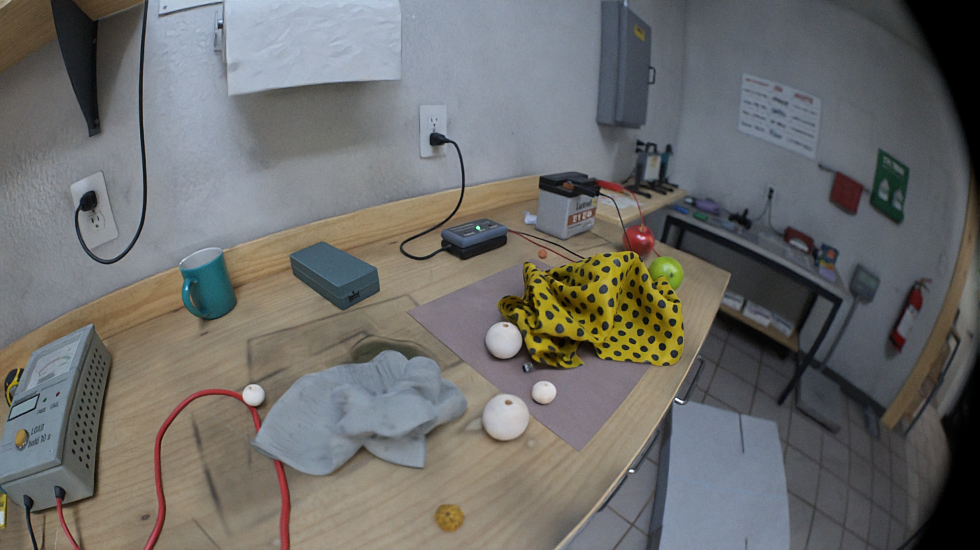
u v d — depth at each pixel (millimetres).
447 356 401
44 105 170
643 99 1071
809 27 642
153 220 403
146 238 404
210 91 384
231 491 224
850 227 911
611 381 354
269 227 557
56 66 156
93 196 299
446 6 563
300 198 574
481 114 755
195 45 328
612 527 869
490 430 282
